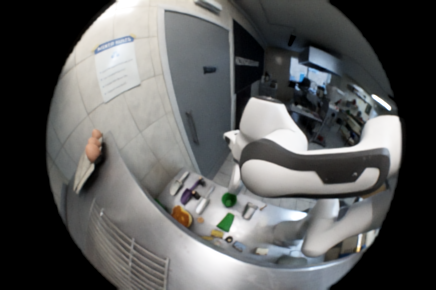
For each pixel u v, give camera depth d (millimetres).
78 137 112
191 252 54
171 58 429
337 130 2635
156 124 536
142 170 508
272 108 173
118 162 129
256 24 1133
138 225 64
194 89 724
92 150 95
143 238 54
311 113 1873
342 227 73
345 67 1015
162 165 662
